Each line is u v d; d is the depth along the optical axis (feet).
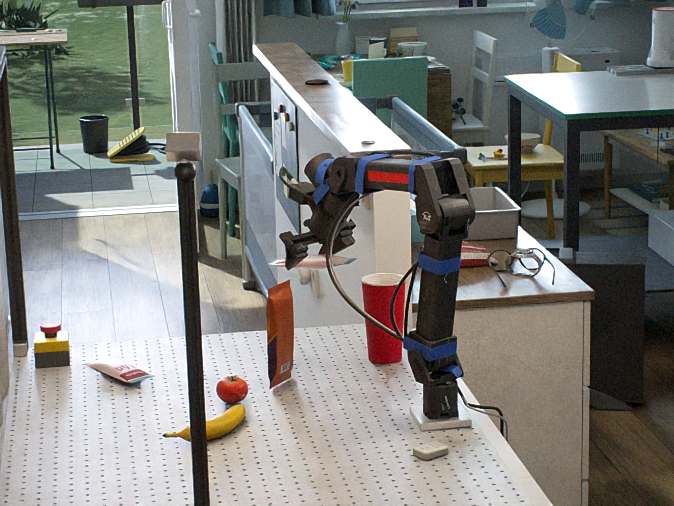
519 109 20.648
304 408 9.815
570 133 17.975
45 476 8.882
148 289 22.159
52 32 30.955
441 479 8.693
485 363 12.026
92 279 22.734
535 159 22.517
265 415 9.716
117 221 26.098
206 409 9.844
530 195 27.122
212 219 26.056
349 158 9.650
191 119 23.351
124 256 23.924
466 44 26.642
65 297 21.885
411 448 9.138
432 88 24.255
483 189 14.339
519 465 8.880
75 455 9.171
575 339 12.093
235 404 9.916
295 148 15.448
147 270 23.124
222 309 21.138
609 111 17.964
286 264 10.220
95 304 21.521
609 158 25.050
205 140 26.342
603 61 26.394
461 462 8.918
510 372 12.074
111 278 22.759
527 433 12.214
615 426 16.680
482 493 8.497
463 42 26.627
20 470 8.976
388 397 9.964
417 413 9.544
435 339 9.365
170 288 22.178
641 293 16.849
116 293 22.009
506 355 12.037
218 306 21.277
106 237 25.082
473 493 8.500
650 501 14.823
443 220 9.073
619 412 17.072
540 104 19.079
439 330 9.360
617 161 26.799
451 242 9.179
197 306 6.816
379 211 11.527
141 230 25.463
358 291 12.422
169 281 22.526
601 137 26.656
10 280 10.897
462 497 8.453
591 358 17.092
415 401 9.882
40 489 8.707
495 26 26.647
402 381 10.245
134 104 32.363
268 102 21.523
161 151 31.543
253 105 21.479
